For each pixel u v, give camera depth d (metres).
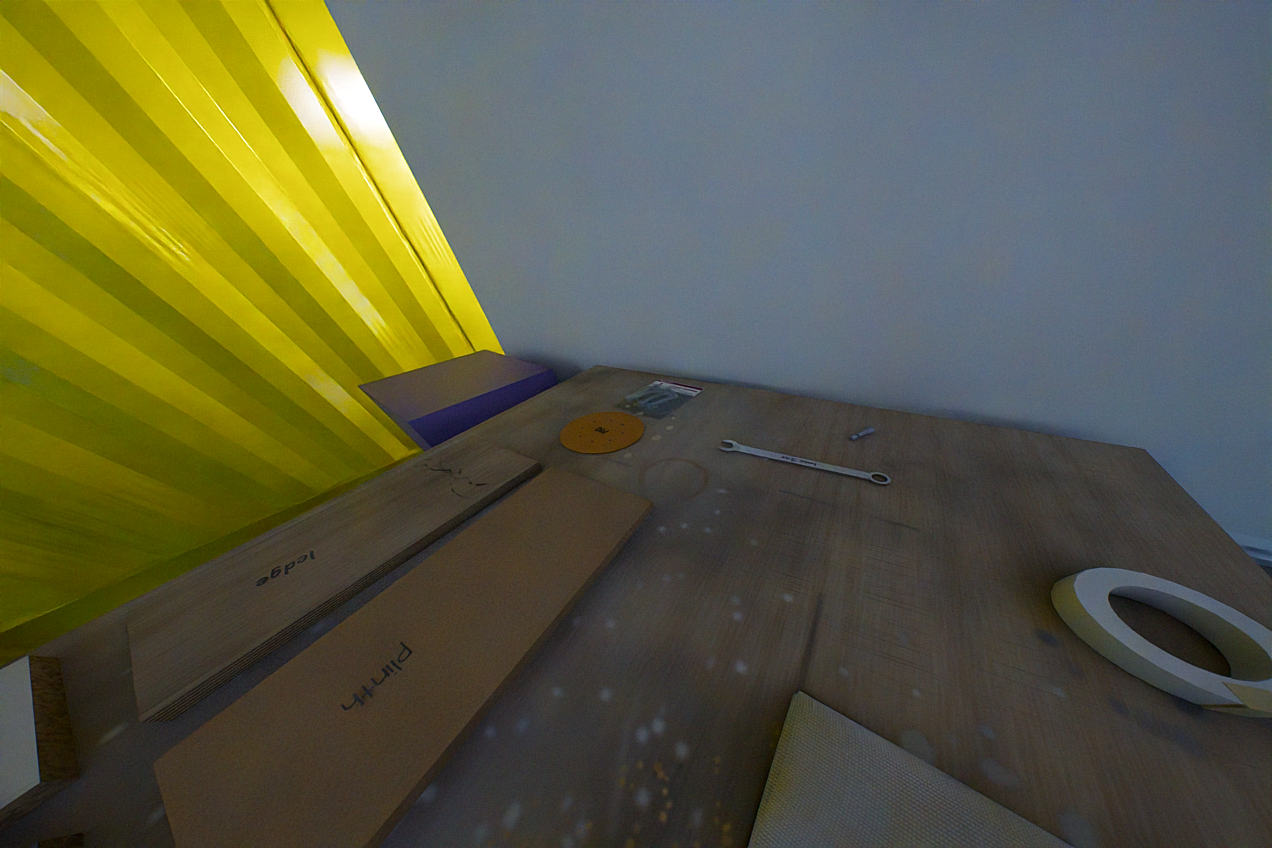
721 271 0.470
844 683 0.196
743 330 0.521
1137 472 0.325
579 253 0.562
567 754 0.177
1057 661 0.198
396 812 0.156
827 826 0.143
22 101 0.604
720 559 0.274
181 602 0.258
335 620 0.252
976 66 0.260
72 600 0.901
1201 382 0.326
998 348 0.383
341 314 1.047
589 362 0.765
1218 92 0.225
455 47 0.425
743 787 0.163
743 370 0.576
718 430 0.444
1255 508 0.378
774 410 0.480
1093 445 0.364
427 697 0.192
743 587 0.251
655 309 0.571
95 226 0.693
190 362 0.888
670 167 0.408
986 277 0.345
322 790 0.162
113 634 0.255
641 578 0.264
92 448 0.834
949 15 0.250
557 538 0.286
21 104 0.604
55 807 0.174
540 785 0.168
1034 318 0.350
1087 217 0.287
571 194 0.493
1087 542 0.264
